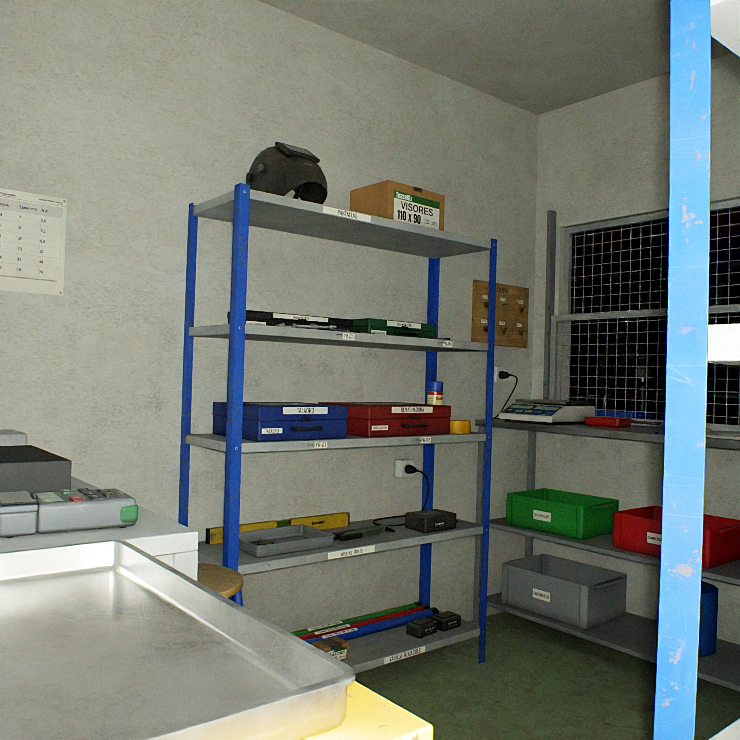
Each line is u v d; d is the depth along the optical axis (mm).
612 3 2483
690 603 570
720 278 13458
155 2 2302
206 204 2285
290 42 2637
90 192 2179
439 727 2254
